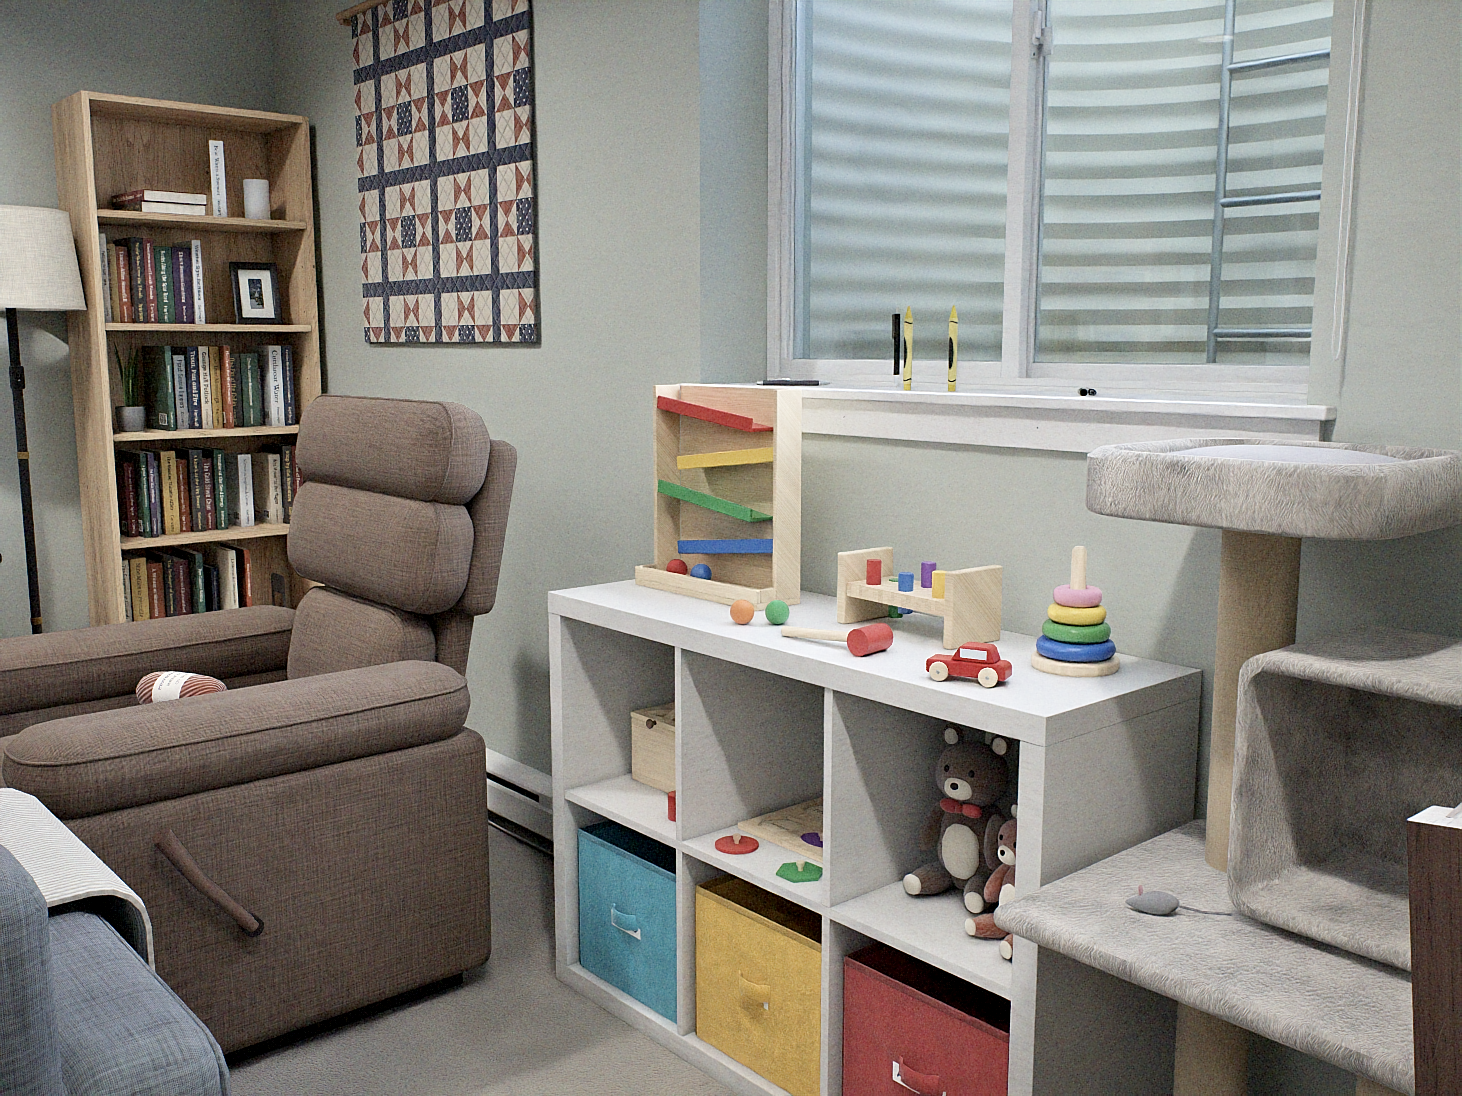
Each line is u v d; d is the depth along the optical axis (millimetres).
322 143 3768
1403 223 1594
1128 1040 1822
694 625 2126
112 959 1257
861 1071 1944
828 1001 1958
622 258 2765
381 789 2282
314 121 3793
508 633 3266
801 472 2424
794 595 2292
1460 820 695
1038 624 2059
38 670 2535
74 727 2011
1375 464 1340
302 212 3802
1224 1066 1695
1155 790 1792
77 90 3624
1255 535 1566
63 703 2590
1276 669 1425
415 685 2315
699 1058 2208
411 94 3326
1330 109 1646
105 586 3635
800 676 1927
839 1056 1989
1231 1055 1693
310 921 2224
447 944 2406
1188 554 1853
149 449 3793
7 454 3615
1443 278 1567
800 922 2378
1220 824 1639
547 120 2920
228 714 2113
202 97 3840
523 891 2934
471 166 3146
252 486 4009
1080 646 1801
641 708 2545
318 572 2747
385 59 3408
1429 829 693
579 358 2919
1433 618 1614
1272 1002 1316
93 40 3635
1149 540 1897
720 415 2328
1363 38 1608
